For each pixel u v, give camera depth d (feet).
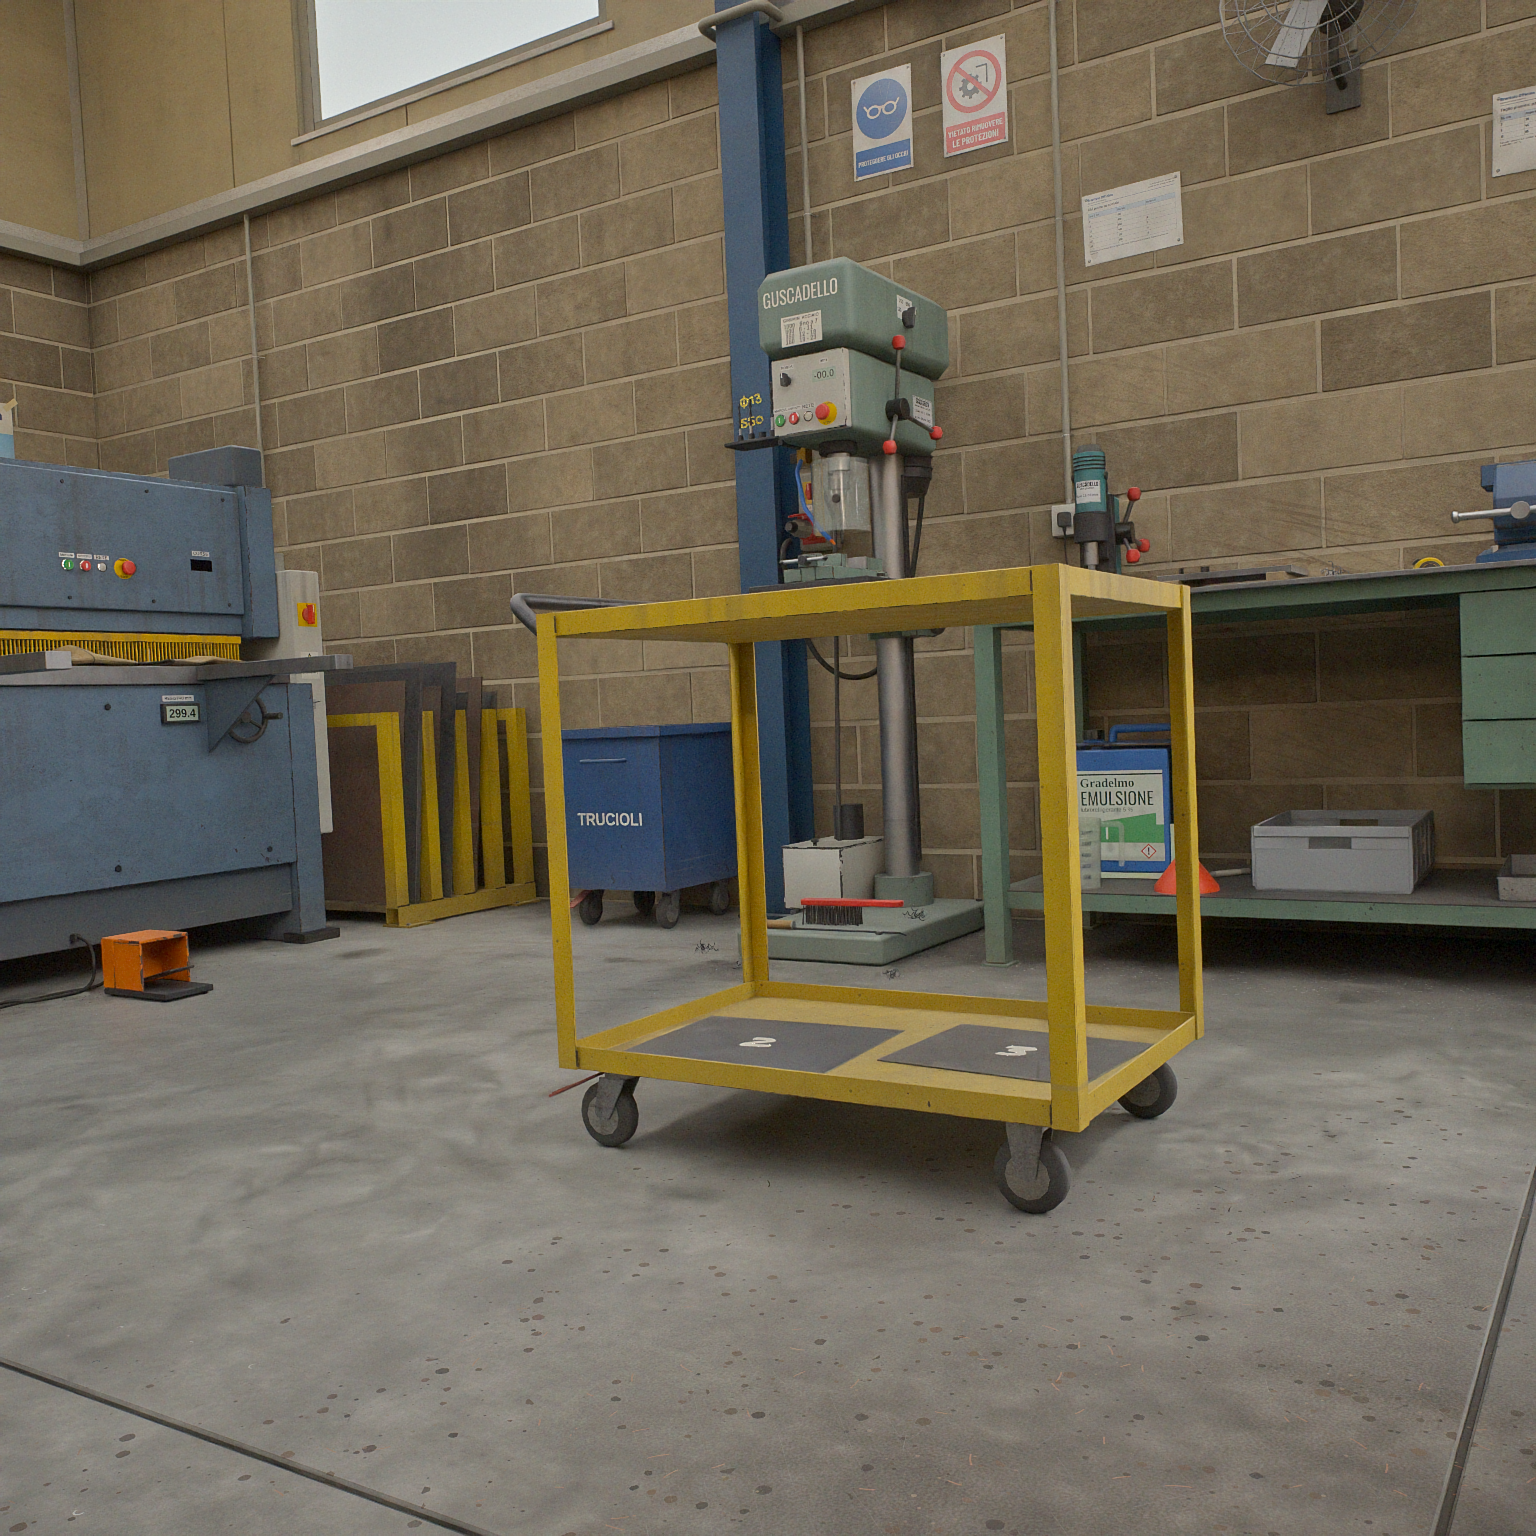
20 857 12.086
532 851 17.029
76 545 13.149
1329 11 11.393
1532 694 9.409
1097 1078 6.415
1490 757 9.560
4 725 11.988
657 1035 7.668
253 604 14.657
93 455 21.216
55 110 20.919
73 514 13.130
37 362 20.514
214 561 14.388
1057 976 5.706
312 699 14.698
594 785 14.457
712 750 14.777
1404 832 10.332
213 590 14.373
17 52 20.456
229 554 14.539
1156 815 11.744
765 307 12.334
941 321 13.364
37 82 20.697
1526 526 9.173
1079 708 13.114
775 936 12.234
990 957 11.557
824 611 6.190
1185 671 7.046
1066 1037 5.701
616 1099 7.049
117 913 12.934
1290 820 12.109
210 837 13.650
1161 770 11.704
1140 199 12.887
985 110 13.613
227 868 13.805
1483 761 9.581
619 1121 7.068
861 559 12.675
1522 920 9.596
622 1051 6.932
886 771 13.463
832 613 6.233
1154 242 12.843
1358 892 10.530
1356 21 10.998
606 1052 6.983
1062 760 5.641
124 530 13.558
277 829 14.305
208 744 13.563
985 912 11.557
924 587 5.931
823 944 11.984
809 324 12.115
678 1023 7.941
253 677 13.163
